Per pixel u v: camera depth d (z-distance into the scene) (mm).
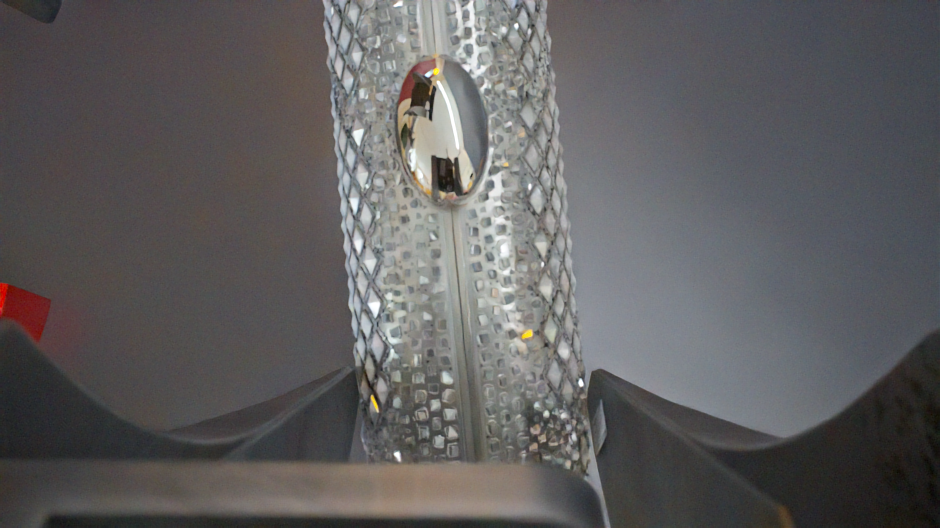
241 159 429
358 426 378
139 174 427
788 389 382
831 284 401
